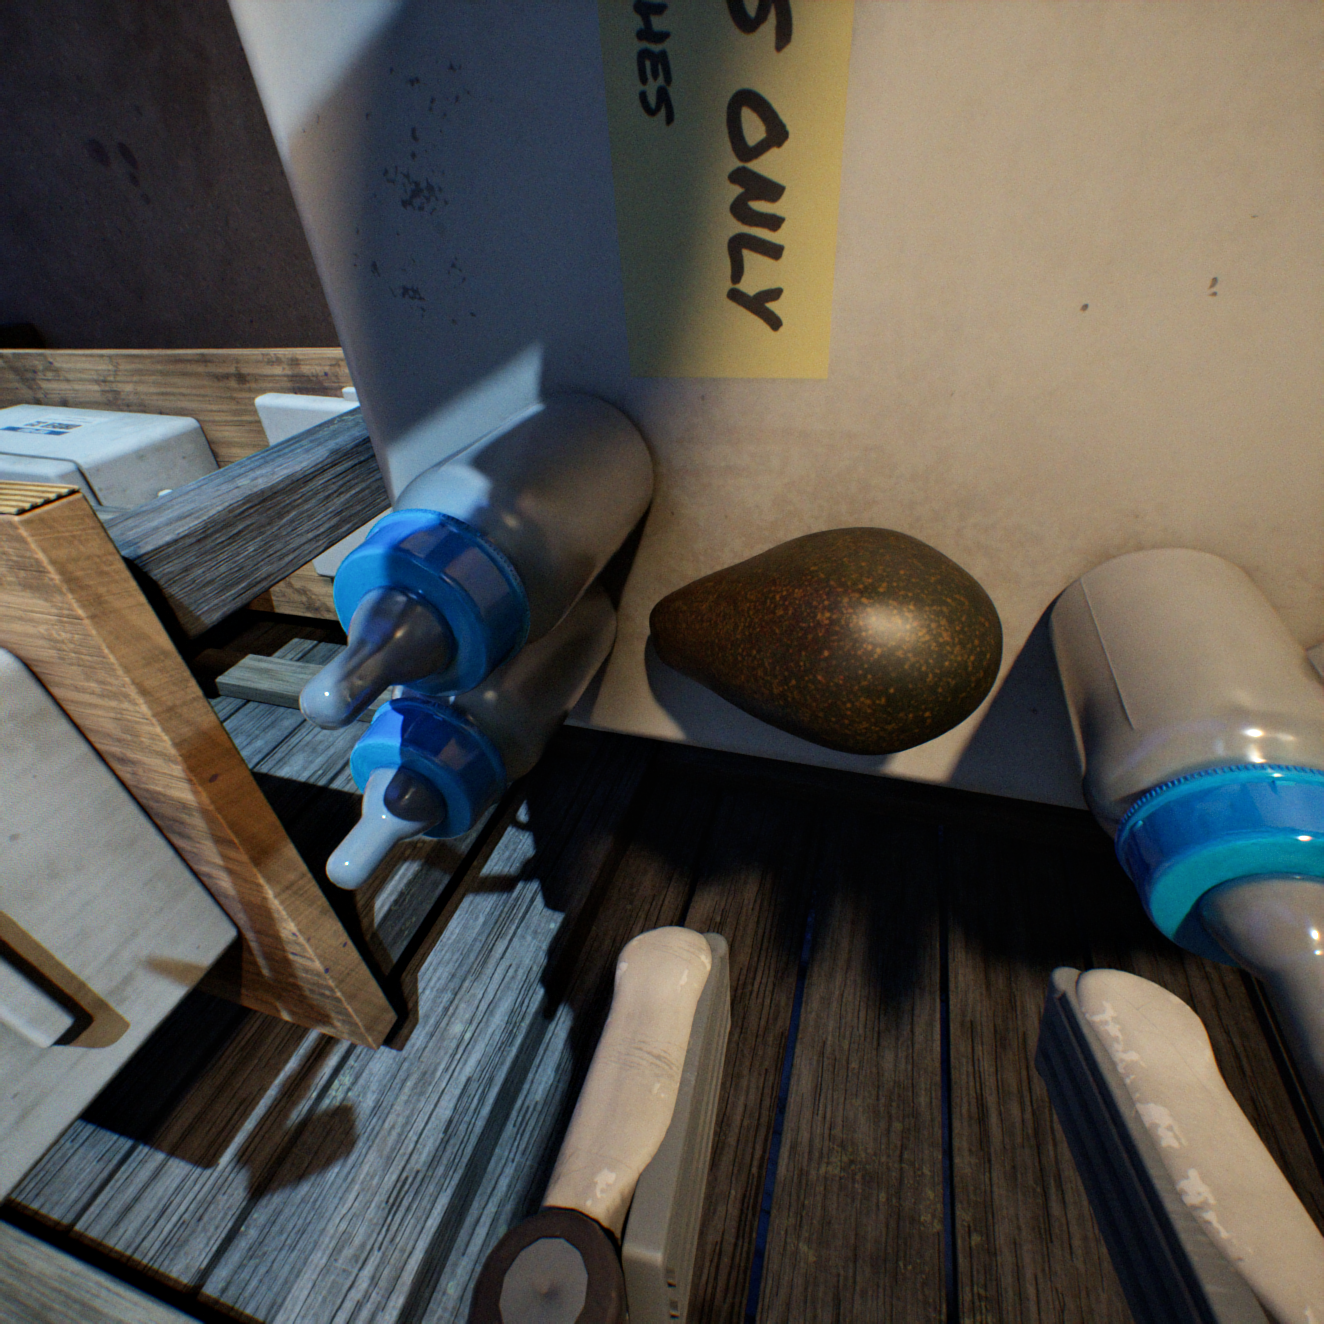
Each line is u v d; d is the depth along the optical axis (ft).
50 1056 1.411
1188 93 0.467
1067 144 0.499
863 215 0.559
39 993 1.334
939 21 0.482
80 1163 2.139
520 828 3.114
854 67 0.509
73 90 3.499
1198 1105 0.205
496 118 0.598
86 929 1.449
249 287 3.846
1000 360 0.590
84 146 3.657
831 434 0.670
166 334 4.210
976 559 0.699
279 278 3.758
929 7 0.480
